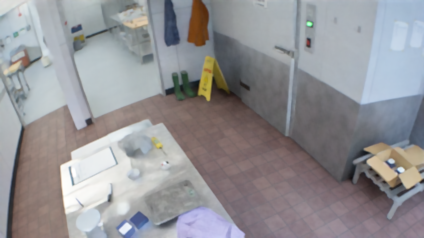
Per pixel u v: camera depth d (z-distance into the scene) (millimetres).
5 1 2061
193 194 1401
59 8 2128
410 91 2099
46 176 3060
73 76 2977
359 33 1541
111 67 5126
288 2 1876
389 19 1353
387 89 1947
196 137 3209
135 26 4243
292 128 3010
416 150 2408
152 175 1546
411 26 1453
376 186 2651
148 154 1660
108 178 1564
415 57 1756
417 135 2568
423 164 2346
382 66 1714
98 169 1615
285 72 2522
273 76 2733
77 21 7231
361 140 2329
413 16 1370
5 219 2507
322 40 1909
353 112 2074
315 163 2862
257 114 3449
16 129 3556
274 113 3090
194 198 1385
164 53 3377
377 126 2281
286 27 2115
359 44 1610
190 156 3010
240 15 2580
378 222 2392
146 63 4971
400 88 2006
